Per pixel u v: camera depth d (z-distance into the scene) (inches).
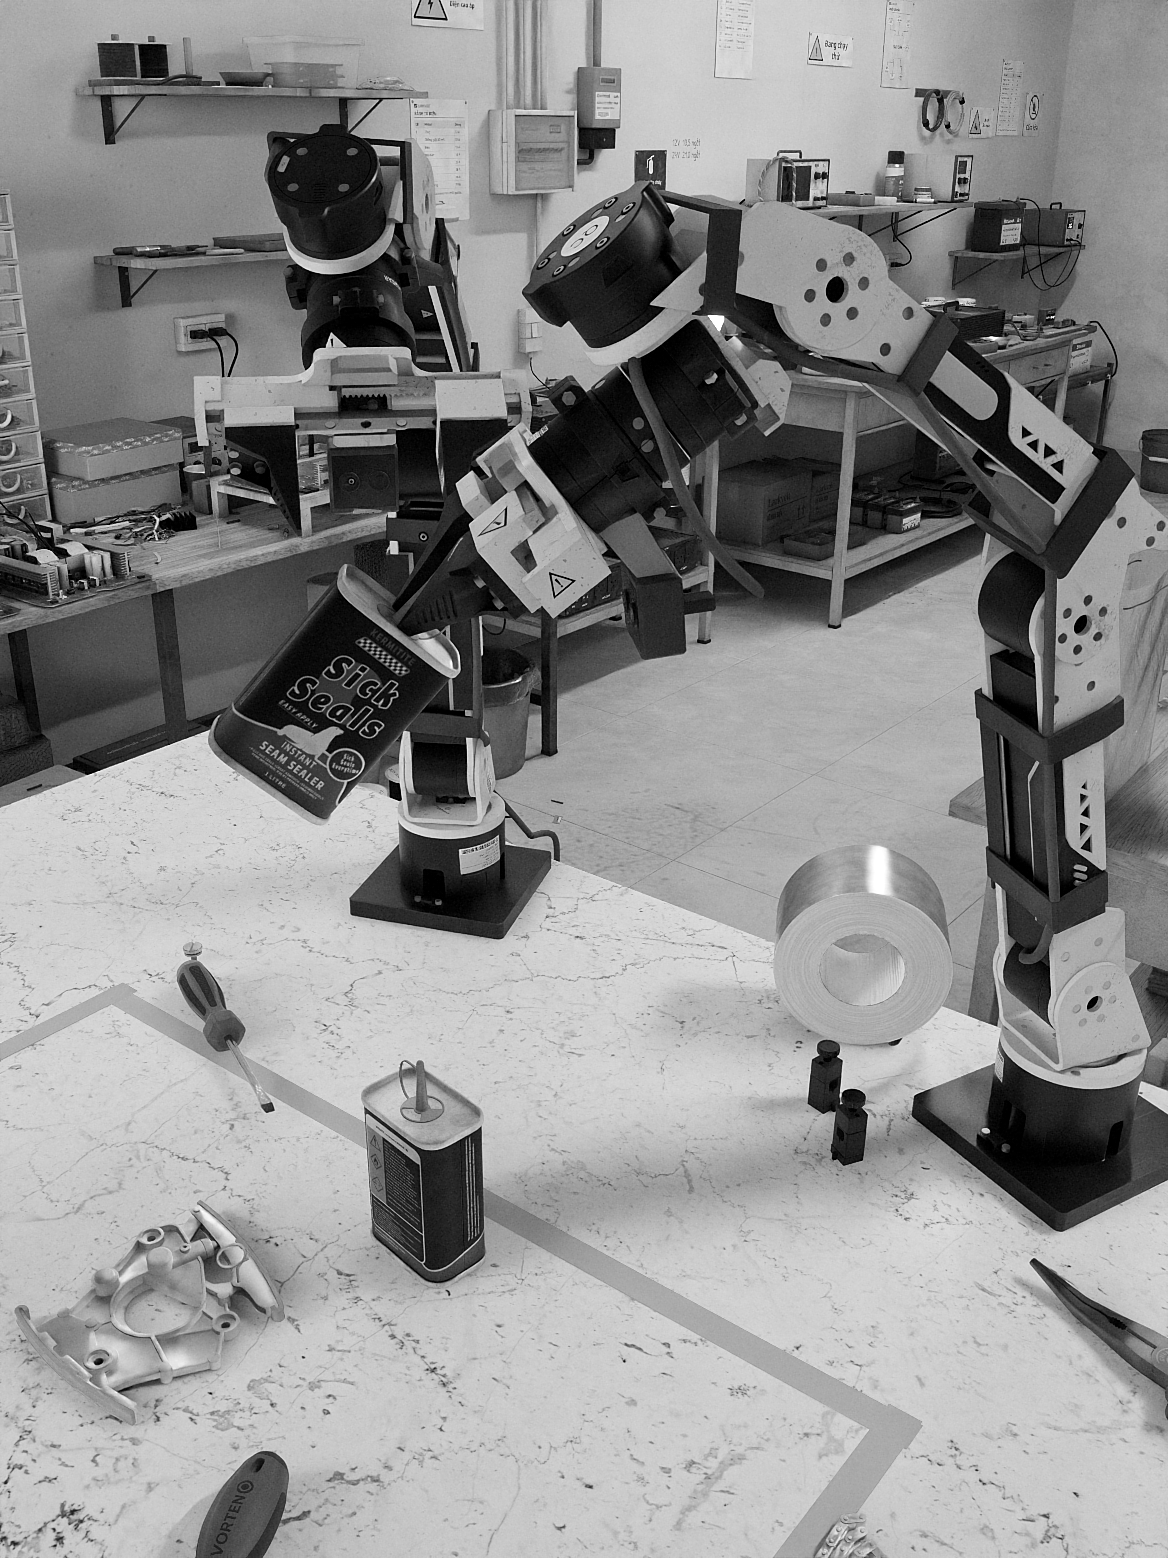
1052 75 251.22
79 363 122.23
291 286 33.91
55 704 129.35
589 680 167.68
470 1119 33.58
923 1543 28.09
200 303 129.94
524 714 141.65
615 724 155.63
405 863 50.45
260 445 30.86
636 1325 33.28
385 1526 28.35
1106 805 64.37
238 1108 40.45
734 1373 32.00
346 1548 27.89
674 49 171.10
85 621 129.51
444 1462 29.76
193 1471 29.45
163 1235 35.27
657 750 149.36
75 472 113.54
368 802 58.58
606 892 51.99
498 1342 32.77
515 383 32.87
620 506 27.11
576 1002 45.51
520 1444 30.20
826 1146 39.21
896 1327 33.27
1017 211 237.69
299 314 138.89
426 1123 33.43
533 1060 42.69
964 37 223.80
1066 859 33.77
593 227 25.32
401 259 33.94
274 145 32.52
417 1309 33.66
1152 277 257.15
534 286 25.24
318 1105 40.61
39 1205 36.68
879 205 199.70
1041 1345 32.76
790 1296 34.15
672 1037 43.83
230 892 51.70
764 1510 28.77
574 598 24.79
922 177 211.37
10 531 110.24
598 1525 28.43
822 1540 28.13
